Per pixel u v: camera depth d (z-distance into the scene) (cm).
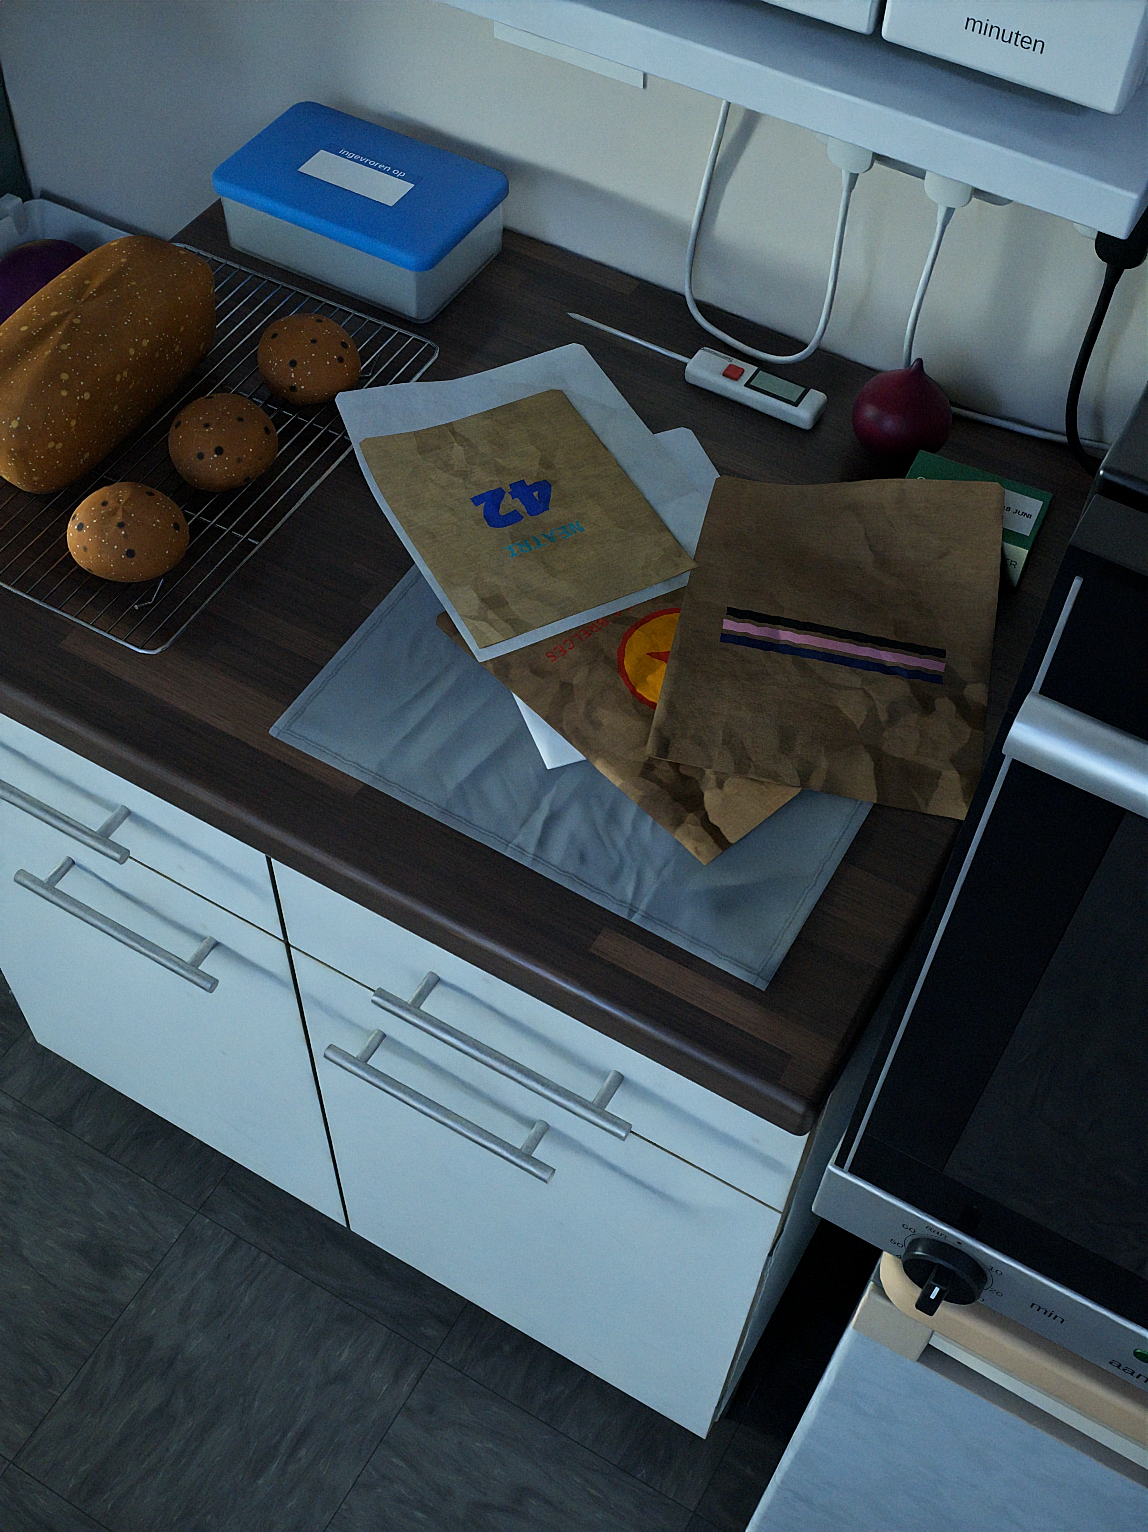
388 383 127.1
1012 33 66.5
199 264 124.0
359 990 120.8
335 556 118.6
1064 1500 108.6
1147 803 50.8
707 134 125.3
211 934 128.2
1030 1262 87.8
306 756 108.2
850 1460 124.4
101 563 112.5
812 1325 177.5
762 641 114.5
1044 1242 85.5
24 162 169.5
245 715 110.0
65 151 165.0
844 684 112.6
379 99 139.4
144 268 121.9
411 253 127.8
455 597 115.8
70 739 110.5
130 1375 172.2
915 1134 84.4
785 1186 107.4
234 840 113.4
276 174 133.2
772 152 123.5
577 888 102.8
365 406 124.6
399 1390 172.2
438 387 128.4
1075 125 69.1
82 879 134.4
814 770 108.3
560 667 112.8
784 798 107.1
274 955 124.5
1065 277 118.4
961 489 116.4
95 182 166.0
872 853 105.1
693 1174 113.5
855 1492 129.2
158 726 109.2
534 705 110.6
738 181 126.9
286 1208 183.3
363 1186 153.9
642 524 120.5
